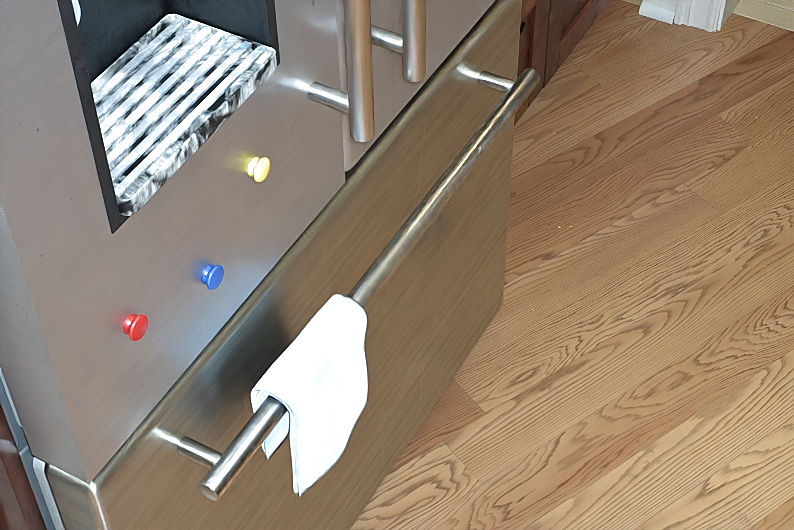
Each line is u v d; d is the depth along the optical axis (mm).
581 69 2793
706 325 2322
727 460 2133
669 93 2738
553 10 2461
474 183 1900
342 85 1423
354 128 1345
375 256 1668
